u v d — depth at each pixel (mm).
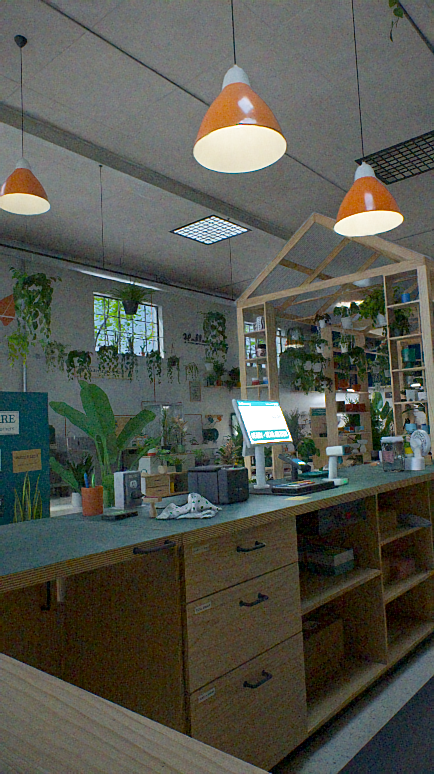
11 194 5733
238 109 2304
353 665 2481
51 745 496
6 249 10627
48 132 7386
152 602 1600
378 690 2453
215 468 2104
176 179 9084
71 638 1848
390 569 2865
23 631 1772
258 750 1715
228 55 6148
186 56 6132
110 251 12465
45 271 11994
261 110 2329
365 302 6538
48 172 8645
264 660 1778
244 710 1683
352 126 7724
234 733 1640
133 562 1660
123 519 1817
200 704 1545
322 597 2135
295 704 1883
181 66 6295
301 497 2172
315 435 15667
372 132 7907
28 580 1176
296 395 19161
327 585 2293
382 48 6151
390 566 2870
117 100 6876
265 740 1745
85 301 12728
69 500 10521
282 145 2509
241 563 1736
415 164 8975
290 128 7701
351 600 2589
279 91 6845
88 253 12532
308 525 2132
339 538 2640
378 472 3144
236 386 16666
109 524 1727
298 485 2285
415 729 2120
